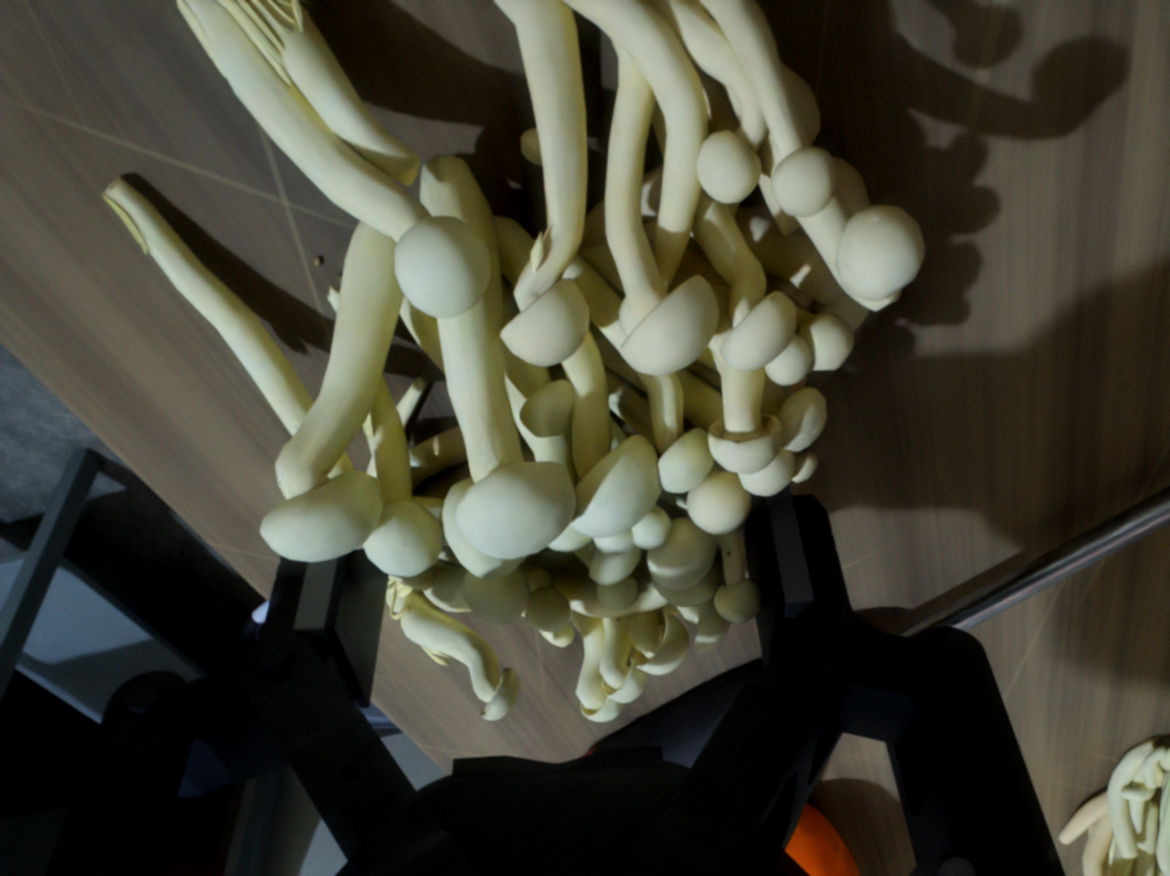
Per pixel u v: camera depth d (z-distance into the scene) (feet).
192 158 0.475
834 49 0.450
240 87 0.417
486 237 0.446
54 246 0.508
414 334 0.503
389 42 0.438
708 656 0.842
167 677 0.483
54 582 4.032
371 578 0.588
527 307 0.419
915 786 0.522
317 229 0.508
